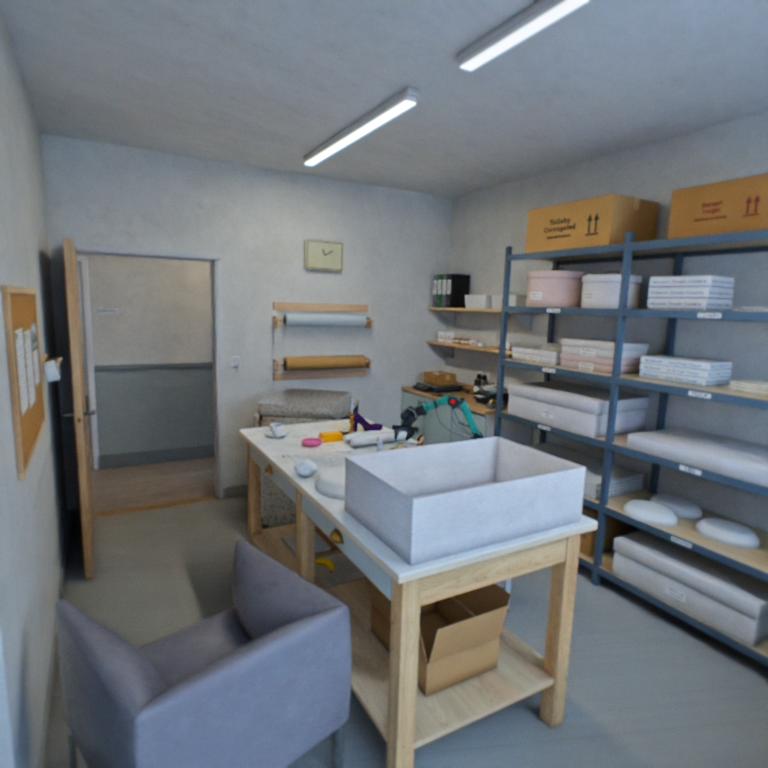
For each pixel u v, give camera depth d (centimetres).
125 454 527.5
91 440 516.0
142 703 127.9
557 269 404.2
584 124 305.7
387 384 515.7
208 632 190.8
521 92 263.0
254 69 245.5
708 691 237.0
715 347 307.5
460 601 237.1
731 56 220.2
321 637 162.1
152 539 370.8
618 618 291.4
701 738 210.7
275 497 386.6
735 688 239.4
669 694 234.5
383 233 488.8
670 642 271.5
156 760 126.7
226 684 139.0
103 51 231.8
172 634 192.3
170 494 457.0
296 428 336.3
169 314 529.5
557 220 341.7
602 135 323.9
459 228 513.6
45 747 189.0
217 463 447.0
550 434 423.8
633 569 302.9
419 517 161.7
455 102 278.2
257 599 187.1
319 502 212.8
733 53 217.6
